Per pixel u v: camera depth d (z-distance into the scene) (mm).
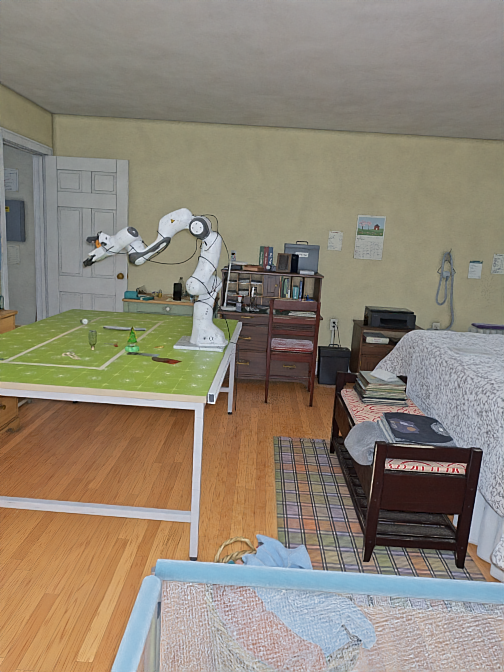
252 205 4745
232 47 2715
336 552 2171
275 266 4481
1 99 3740
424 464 2058
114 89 3684
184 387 2003
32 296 4973
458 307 4889
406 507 2065
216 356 2542
